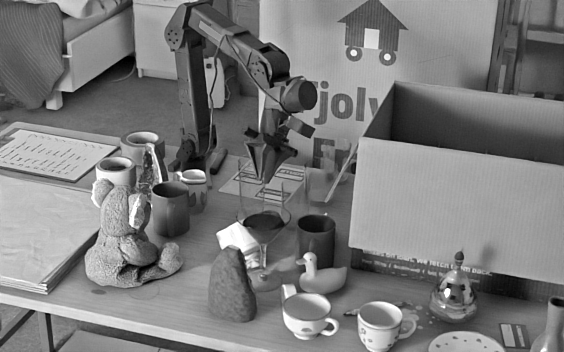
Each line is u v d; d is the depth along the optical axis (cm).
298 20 229.3
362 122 236.0
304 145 244.0
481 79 221.4
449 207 169.9
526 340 164.9
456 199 169.3
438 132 204.3
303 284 173.3
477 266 170.4
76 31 447.6
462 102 199.6
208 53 487.2
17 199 203.4
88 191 207.8
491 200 167.5
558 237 165.2
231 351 163.3
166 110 457.9
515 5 447.3
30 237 188.5
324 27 227.9
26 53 437.4
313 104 186.8
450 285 172.3
